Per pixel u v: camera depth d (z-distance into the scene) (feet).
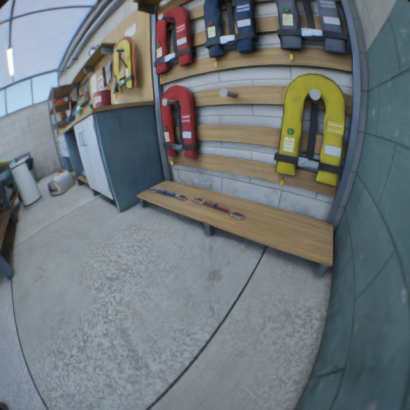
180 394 1.022
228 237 3.243
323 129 2.259
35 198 5.545
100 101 2.910
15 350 0.701
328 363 0.879
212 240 3.193
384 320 0.534
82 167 6.493
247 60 2.253
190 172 4.537
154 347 1.511
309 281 2.181
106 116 3.073
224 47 2.361
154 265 2.685
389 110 0.890
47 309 1.627
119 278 2.413
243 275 2.448
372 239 1.199
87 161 4.181
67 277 2.291
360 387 0.309
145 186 4.723
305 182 2.821
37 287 1.930
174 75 3.184
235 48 2.278
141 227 3.636
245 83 2.609
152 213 4.134
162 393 1.016
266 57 2.052
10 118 5.679
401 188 0.781
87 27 3.314
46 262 2.521
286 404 0.791
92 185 4.793
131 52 3.095
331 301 1.720
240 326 1.748
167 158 4.642
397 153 0.847
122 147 3.724
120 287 2.262
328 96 1.761
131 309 1.950
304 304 1.870
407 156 0.677
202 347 1.540
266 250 2.868
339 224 2.720
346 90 1.670
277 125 2.715
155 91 3.638
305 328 1.567
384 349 0.367
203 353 1.470
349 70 1.396
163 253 2.932
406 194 0.698
